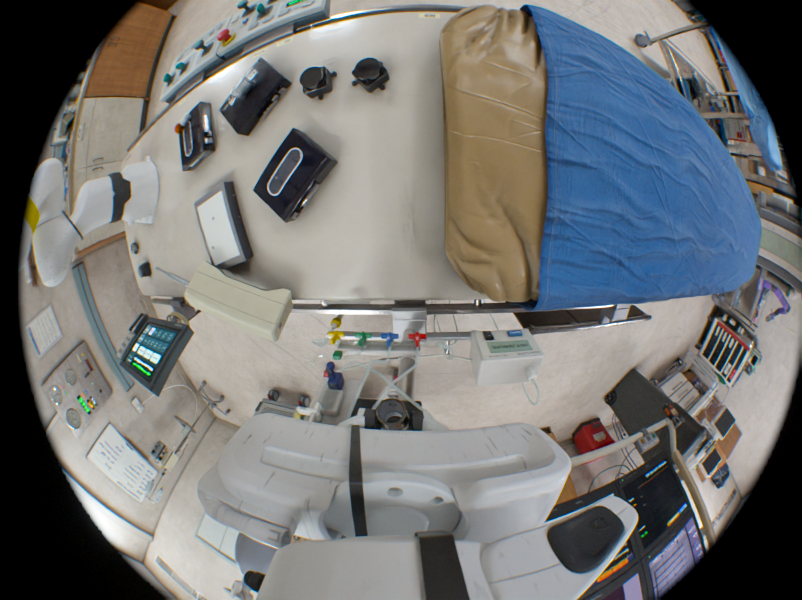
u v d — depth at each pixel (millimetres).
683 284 245
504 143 208
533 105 183
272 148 274
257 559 63
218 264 328
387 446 110
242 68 200
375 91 244
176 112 209
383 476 71
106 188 122
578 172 205
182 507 733
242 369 1620
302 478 72
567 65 145
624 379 1540
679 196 186
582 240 238
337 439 111
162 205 297
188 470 1236
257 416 113
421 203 310
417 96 247
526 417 1723
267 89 208
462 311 400
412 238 331
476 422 1732
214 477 57
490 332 373
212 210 287
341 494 66
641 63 102
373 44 207
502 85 177
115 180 142
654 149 166
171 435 1265
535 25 130
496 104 189
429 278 355
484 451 105
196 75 185
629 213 214
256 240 336
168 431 1243
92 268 552
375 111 257
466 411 1662
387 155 284
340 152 282
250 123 239
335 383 252
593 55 126
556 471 69
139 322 354
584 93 159
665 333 1356
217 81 202
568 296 268
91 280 544
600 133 178
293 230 329
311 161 259
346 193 306
